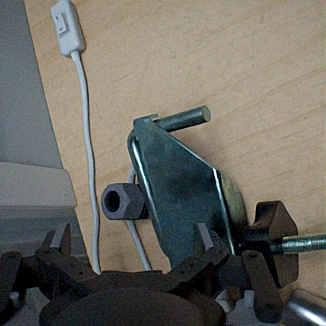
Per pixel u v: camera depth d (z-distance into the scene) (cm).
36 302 157.9
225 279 22.6
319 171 29.5
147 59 36.4
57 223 47.6
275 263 24.8
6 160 32.2
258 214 27.1
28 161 34.8
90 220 37.1
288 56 31.3
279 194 30.6
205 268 20.3
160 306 13.8
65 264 19.9
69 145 38.9
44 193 34.0
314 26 30.6
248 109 32.2
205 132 33.5
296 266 27.8
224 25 33.7
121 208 30.7
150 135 29.1
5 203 29.3
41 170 34.8
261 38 32.3
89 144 37.4
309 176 29.8
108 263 36.0
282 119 31.0
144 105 36.0
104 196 31.8
